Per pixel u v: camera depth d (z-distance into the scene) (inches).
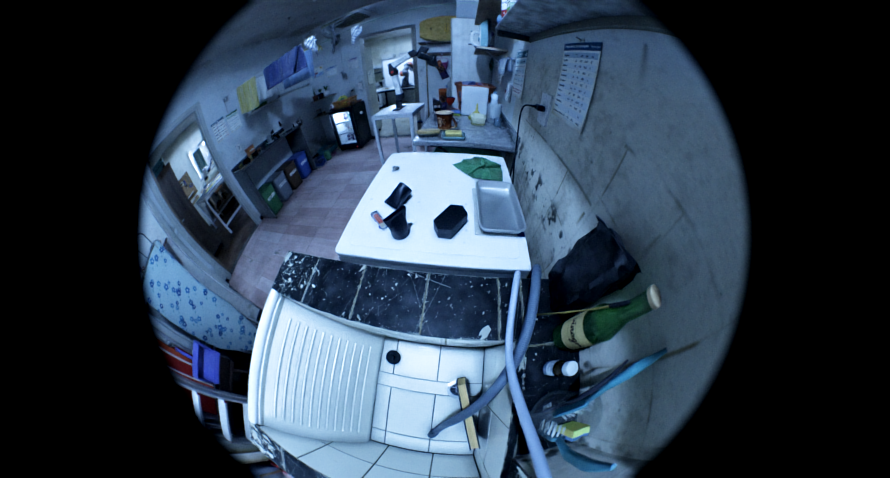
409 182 25.65
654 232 5.18
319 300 13.05
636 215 6.68
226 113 23.80
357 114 92.11
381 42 130.47
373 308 13.03
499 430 8.24
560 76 11.98
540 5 4.34
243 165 45.76
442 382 18.17
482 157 28.84
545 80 15.88
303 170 87.48
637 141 5.58
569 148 14.26
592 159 10.88
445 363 19.84
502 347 13.94
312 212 70.86
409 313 12.91
